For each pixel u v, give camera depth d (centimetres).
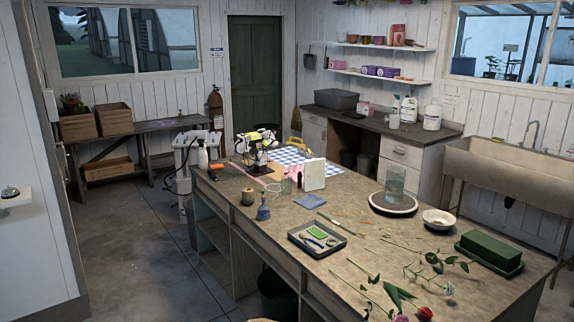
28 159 205.4
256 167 262.8
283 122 604.2
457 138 369.1
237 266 244.0
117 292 275.0
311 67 534.5
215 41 496.1
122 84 443.6
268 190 237.6
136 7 433.8
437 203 381.9
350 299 144.6
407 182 361.3
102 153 447.8
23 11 199.2
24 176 206.5
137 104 460.0
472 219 378.5
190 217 311.5
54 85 403.2
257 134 252.8
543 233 324.9
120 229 358.6
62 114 411.3
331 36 501.3
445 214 199.4
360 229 193.6
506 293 148.0
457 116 371.2
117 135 407.4
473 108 355.9
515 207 340.7
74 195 428.7
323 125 453.3
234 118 556.5
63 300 238.0
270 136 259.9
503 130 336.5
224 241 266.6
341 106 446.3
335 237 185.4
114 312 256.0
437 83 381.9
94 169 430.4
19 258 216.5
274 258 195.2
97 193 433.9
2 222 206.5
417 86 403.4
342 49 488.6
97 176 417.7
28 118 200.3
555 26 293.0
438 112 364.5
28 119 200.4
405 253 173.5
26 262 219.2
